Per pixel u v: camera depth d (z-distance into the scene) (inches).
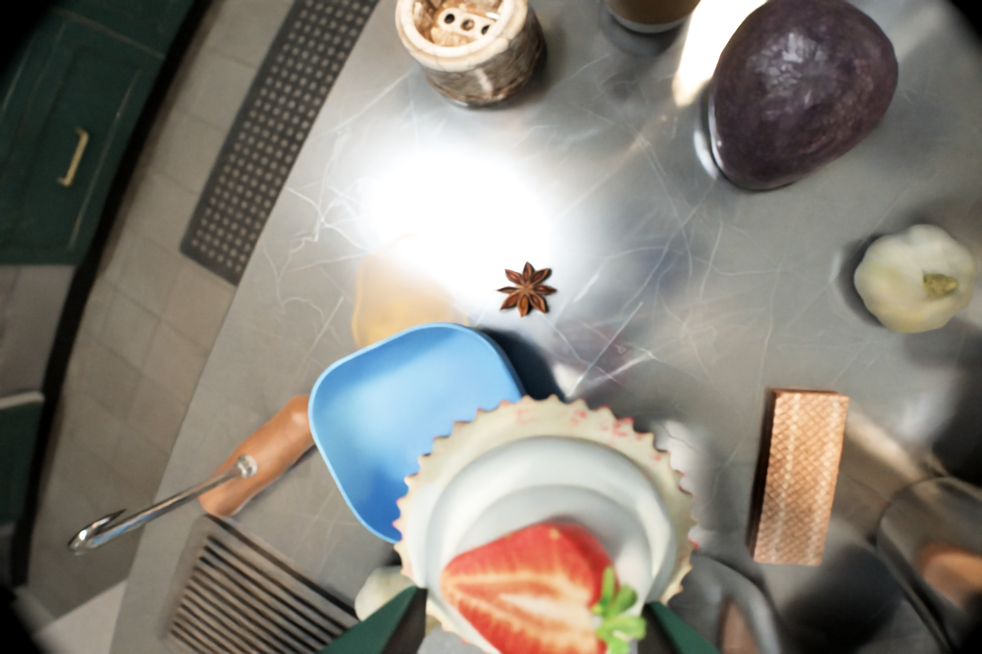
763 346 8.92
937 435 8.37
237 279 51.38
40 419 58.10
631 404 9.52
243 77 49.39
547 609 2.97
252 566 11.68
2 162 36.84
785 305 8.77
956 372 8.21
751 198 8.71
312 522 11.30
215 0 49.33
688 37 8.63
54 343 55.08
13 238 41.87
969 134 7.73
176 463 12.02
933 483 8.20
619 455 4.05
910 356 8.37
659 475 4.22
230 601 12.05
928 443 8.42
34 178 40.88
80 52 38.11
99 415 58.26
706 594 7.74
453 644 10.87
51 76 36.77
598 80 9.05
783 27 6.57
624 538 3.54
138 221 53.98
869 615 8.90
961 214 7.93
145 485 57.68
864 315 8.49
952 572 6.16
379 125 10.02
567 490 3.63
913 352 8.35
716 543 9.43
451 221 9.90
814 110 6.76
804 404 8.50
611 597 2.87
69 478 60.96
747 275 8.86
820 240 8.53
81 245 49.46
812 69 6.53
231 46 49.38
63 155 42.45
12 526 59.58
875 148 8.16
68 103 40.00
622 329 9.42
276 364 11.07
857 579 8.91
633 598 2.99
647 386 9.43
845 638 9.04
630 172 9.11
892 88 6.66
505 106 9.46
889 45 6.40
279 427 10.05
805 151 7.30
